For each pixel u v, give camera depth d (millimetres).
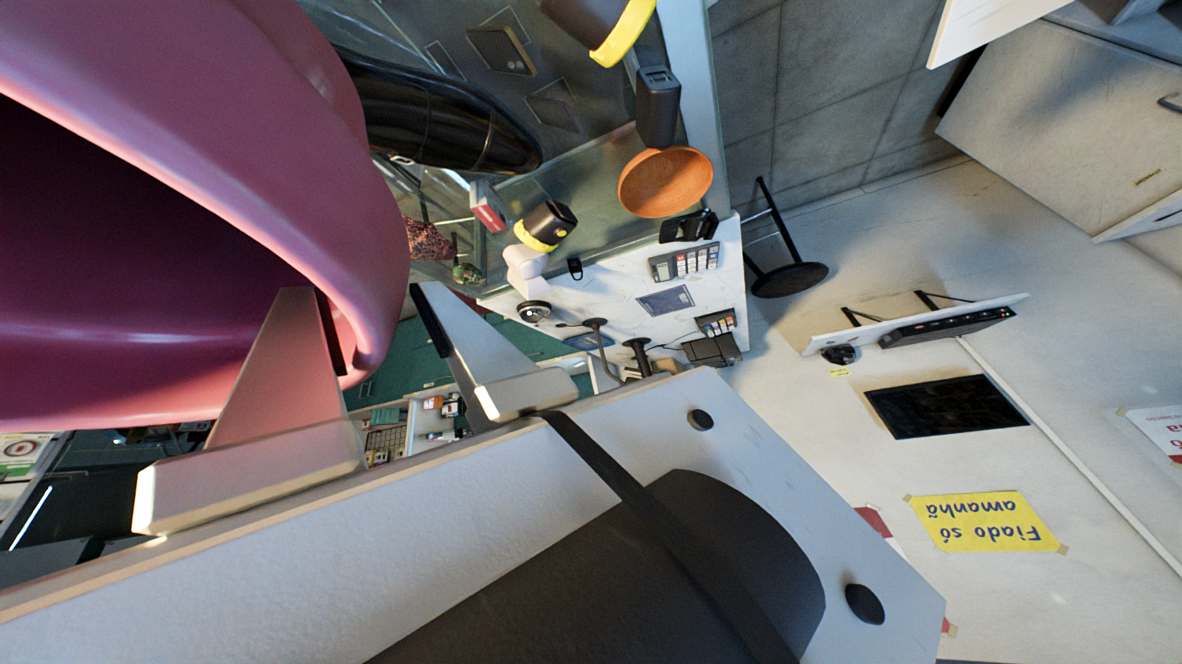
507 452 52
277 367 60
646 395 72
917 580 61
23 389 81
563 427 57
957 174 1539
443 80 295
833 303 1510
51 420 81
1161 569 886
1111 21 792
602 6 227
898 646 51
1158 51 734
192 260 109
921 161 1582
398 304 70
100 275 96
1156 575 885
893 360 1325
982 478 1088
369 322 58
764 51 1020
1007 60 988
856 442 1259
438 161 332
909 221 1533
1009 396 1144
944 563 1041
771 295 1512
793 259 1678
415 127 282
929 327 1113
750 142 1342
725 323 1053
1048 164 1007
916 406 1180
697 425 69
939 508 1096
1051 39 876
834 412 1329
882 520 1138
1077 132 911
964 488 1095
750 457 69
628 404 68
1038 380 1135
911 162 1580
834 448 1278
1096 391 1071
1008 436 1106
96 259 97
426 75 289
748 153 1394
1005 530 1020
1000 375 1179
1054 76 904
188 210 115
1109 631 876
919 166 1614
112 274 98
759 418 80
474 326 86
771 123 1270
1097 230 966
